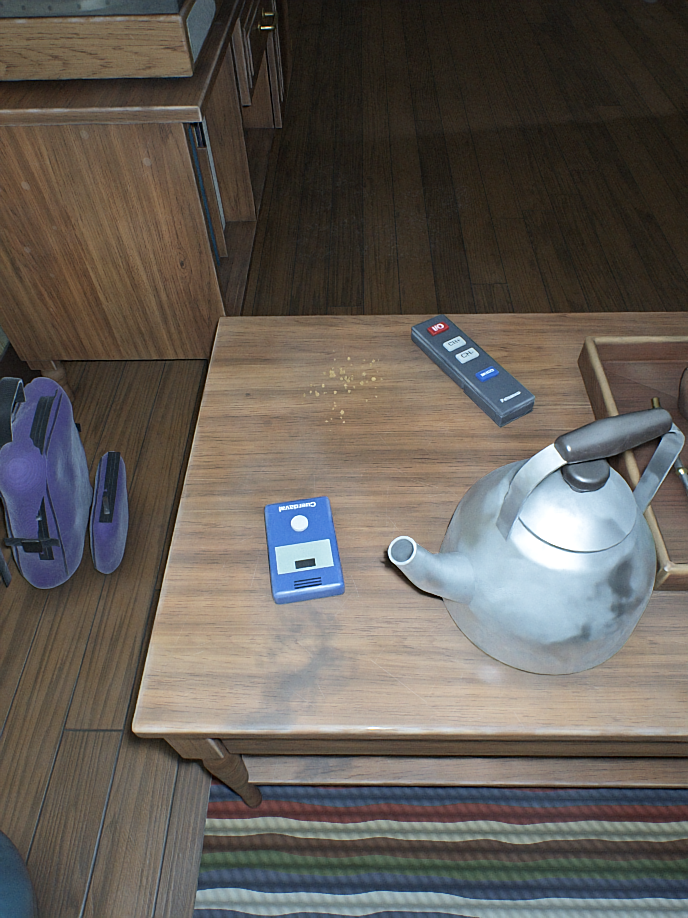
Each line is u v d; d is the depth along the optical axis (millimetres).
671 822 821
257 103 1699
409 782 732
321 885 787
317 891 784
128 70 847
